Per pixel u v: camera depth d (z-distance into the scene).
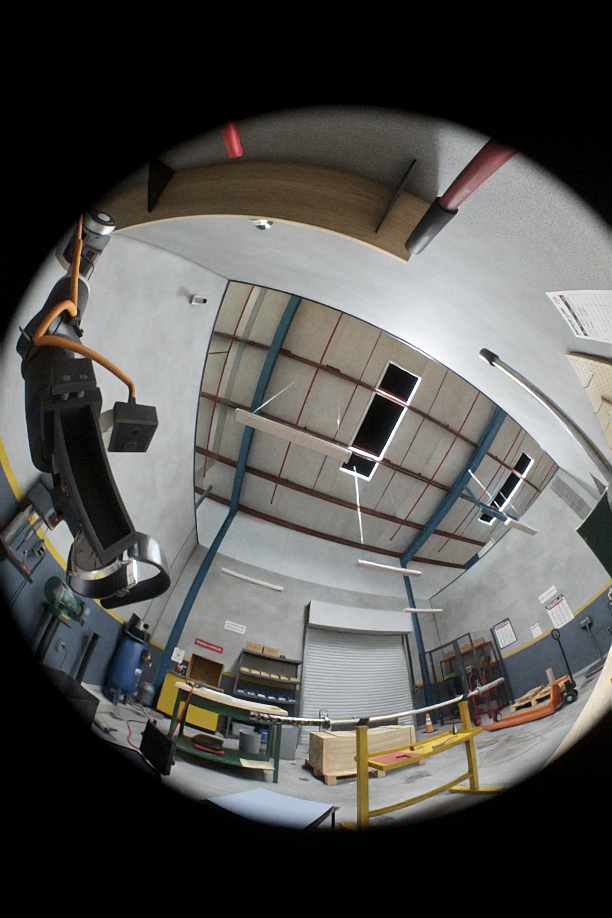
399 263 0.642
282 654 3.270
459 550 7.374
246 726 1.548
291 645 3.517
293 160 0.151
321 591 4.992
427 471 5.819
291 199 0.240
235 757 0.590
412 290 0.868
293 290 1.881
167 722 0.862
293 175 0.190
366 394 4.873
